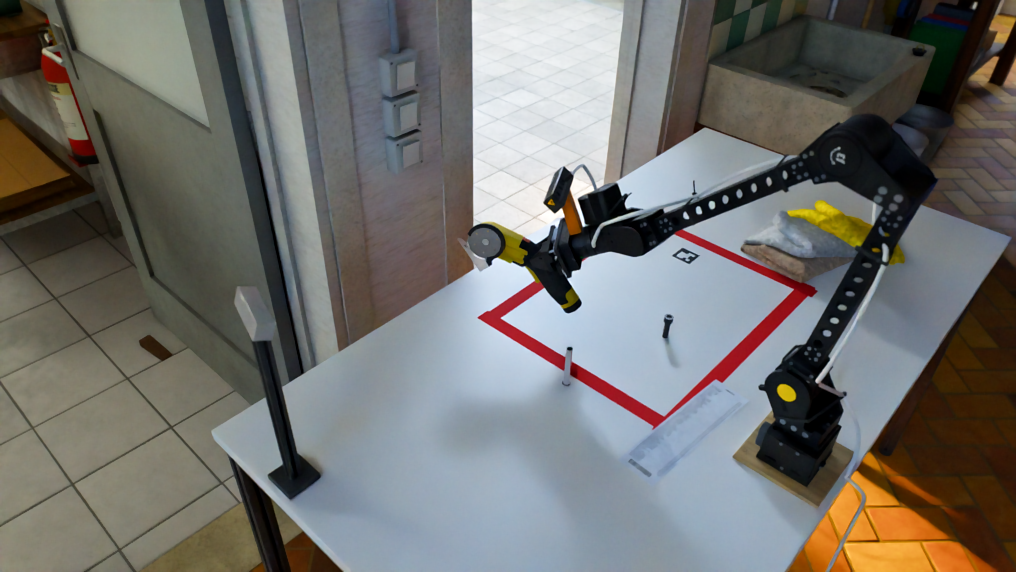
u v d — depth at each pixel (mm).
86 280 2869
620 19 5397
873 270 983
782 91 2369
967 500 2133
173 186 1994
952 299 1591
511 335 1475
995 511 2104
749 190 1067
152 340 2569
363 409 1314
